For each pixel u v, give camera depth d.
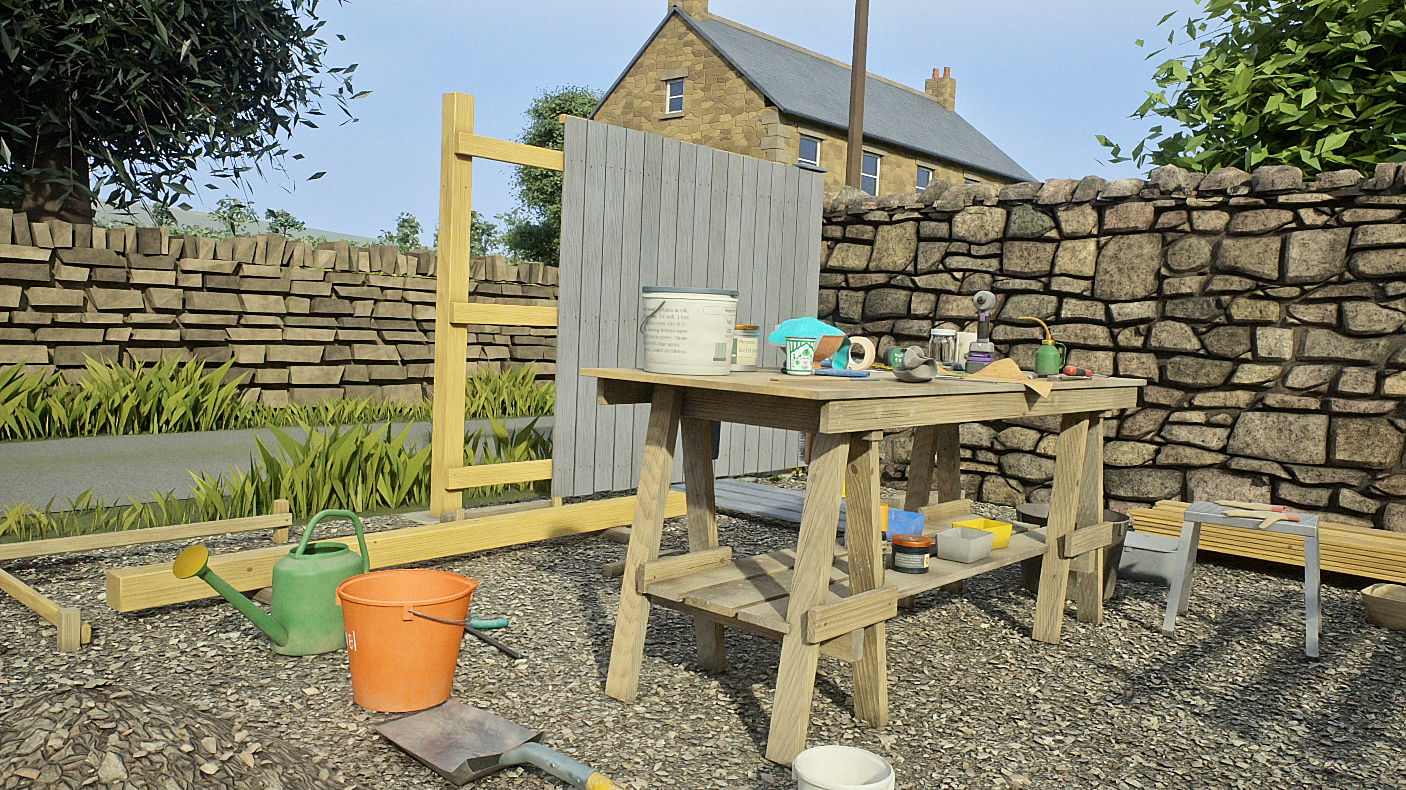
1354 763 2.367
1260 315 4.810
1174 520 4.421
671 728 2.387
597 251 5.057
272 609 2.778
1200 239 5.011
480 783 2.070
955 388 2.449
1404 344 4.477
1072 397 2.979
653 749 2.260
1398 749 2.445
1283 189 4.735
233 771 1.324
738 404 2.483
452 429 4.586
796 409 2.369
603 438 5.181
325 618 2.774
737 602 2.388
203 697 2.450
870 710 2.450
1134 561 4.033
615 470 5.258
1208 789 2.178
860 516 2.366
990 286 5.717
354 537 3.534
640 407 5.356
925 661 2.954
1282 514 3.202
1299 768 2.314
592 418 5.115
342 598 2.410
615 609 3.333
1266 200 4.839
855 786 1.795
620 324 5.207
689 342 2.389
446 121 4.514
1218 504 3.448
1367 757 2.404
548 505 4.890
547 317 4.884
